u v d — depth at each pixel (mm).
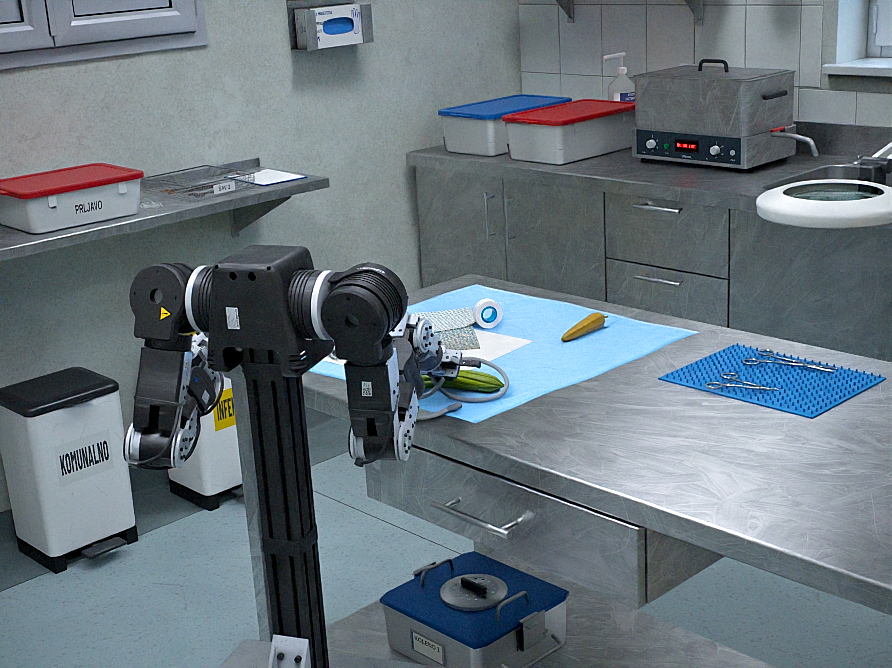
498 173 4298
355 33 4291
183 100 3982
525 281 4390
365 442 1897
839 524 1703
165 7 3859
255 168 4107
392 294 1800
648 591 1863
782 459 1909
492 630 2567
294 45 4225
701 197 3732
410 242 4745
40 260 3752
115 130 3842
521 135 4288
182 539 3804
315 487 4100
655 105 4068
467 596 2678
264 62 4162
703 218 3794
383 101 4535
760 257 3686
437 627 2595
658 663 2635
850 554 1624
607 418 2099
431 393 2221
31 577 3634
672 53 4453
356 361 1828
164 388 1891
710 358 2337
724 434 2010
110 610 3430
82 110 3759
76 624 3371
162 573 3610
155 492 4135
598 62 4694
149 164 3941
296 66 4252
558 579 2987
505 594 2682
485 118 4369
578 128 4212
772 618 3204
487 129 4394
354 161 4493
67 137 3742
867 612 3208
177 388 1892
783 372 2248
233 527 3860
